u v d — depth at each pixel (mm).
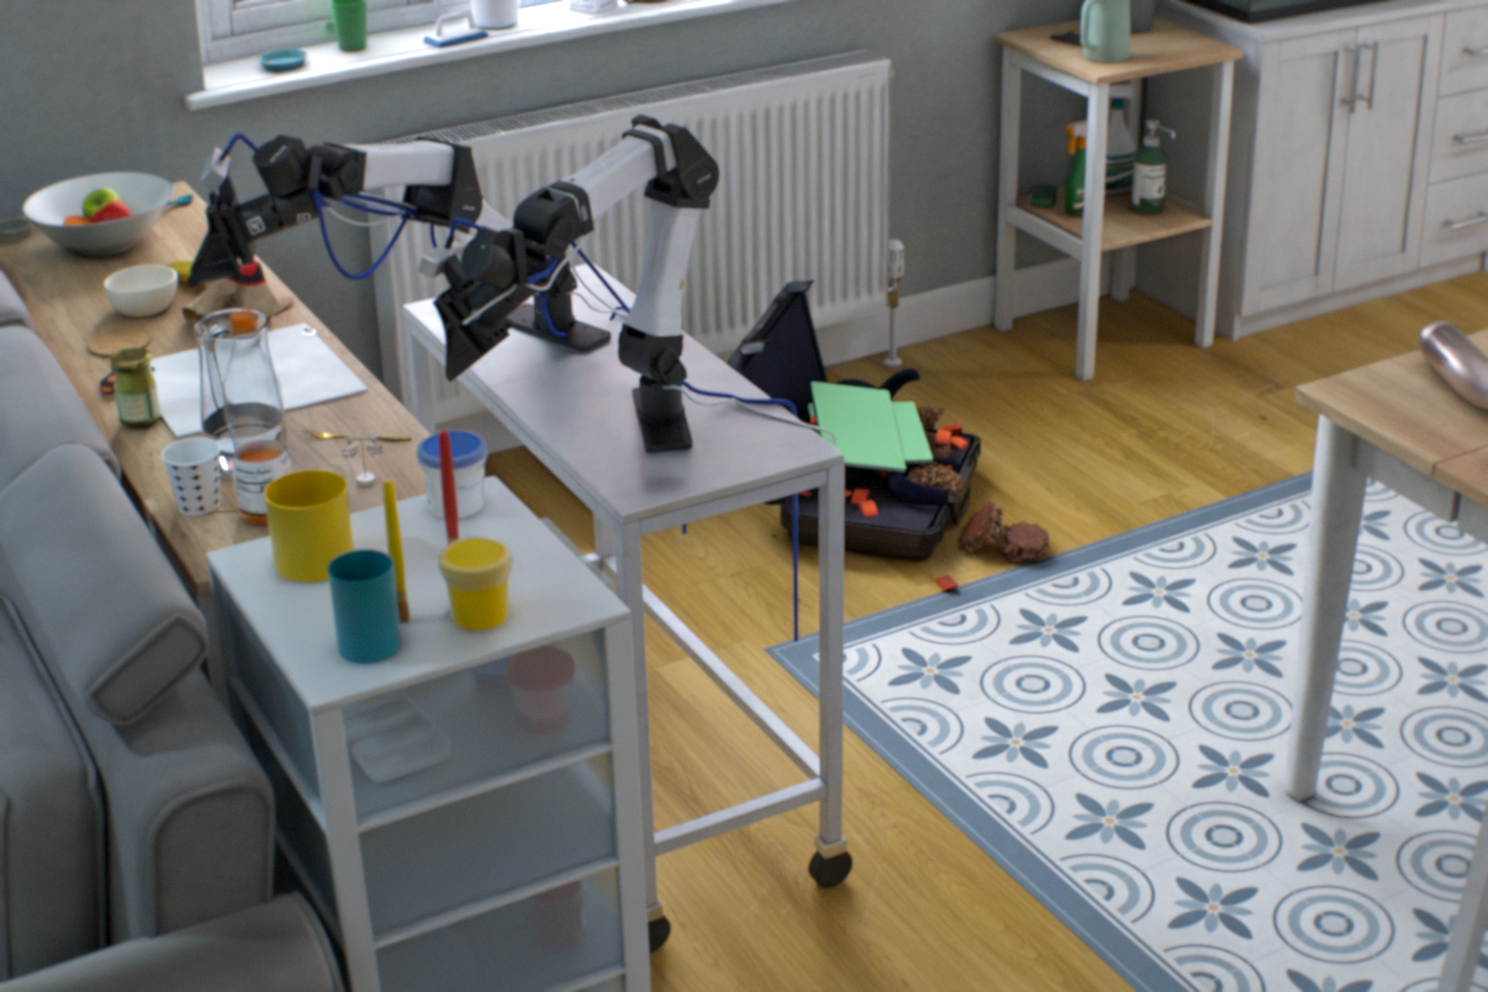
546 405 3240
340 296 4474
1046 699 3895
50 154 4038
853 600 4216
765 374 4384
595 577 2551
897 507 4386
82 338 3405
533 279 2859
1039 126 5216
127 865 2403
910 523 4326
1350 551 3378
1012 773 3696
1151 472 4662
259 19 4334
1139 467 4683
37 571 2568
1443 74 5237
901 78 4957
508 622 2465
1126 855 3487
